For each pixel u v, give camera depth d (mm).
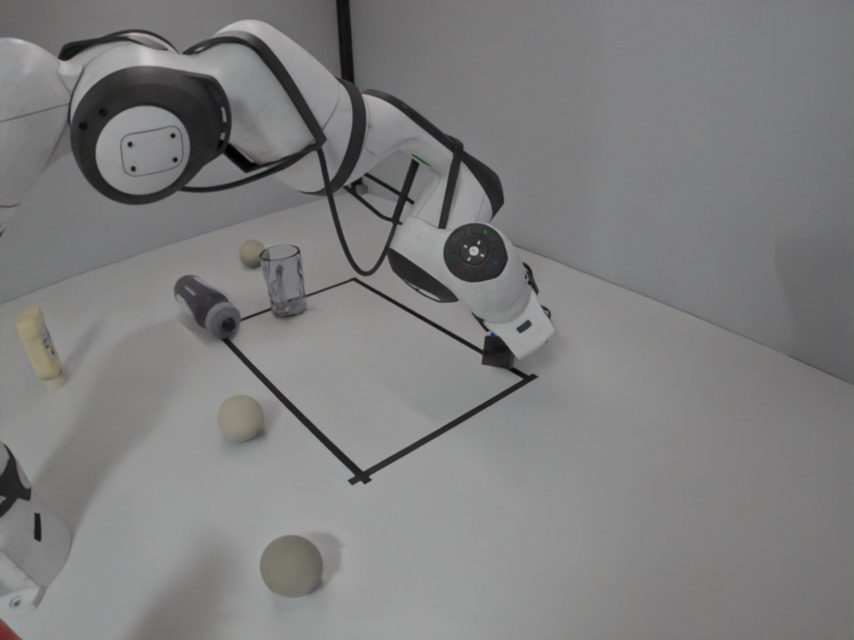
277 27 1370
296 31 1411
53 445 703
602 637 467
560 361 878
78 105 320
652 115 913
